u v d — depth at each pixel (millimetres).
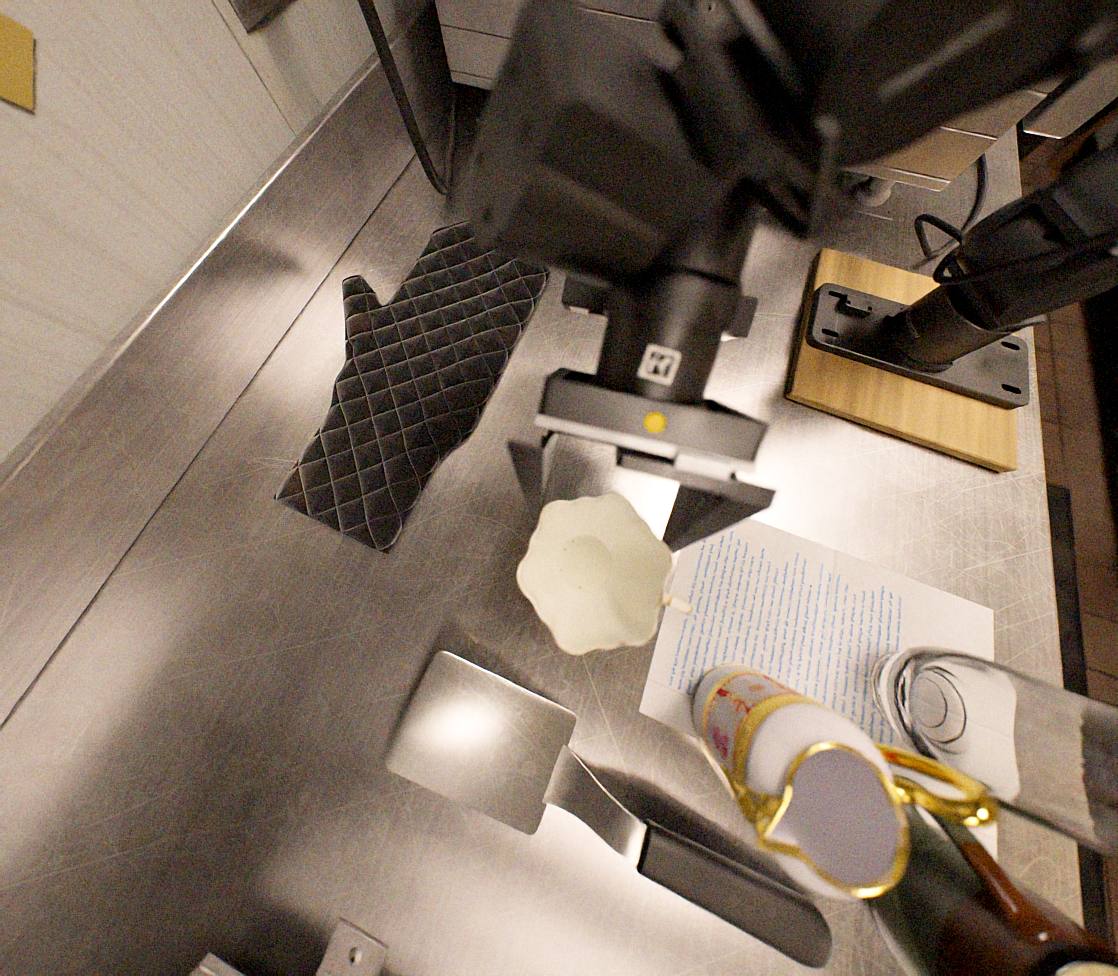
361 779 249
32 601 255
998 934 173
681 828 238
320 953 221
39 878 235
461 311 370
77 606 282
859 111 104
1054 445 1230
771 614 279
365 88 366
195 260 282
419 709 245
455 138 461
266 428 339
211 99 280
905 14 84
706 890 210
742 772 186
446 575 293
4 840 241
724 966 216
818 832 199
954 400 324
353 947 220
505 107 114
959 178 434
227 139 298
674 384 157
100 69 225
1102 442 1231
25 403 242
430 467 317
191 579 295
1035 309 243
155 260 281
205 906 229
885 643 271
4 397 233
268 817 243
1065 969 158
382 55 292
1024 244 225
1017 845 232
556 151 95
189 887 232
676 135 106
